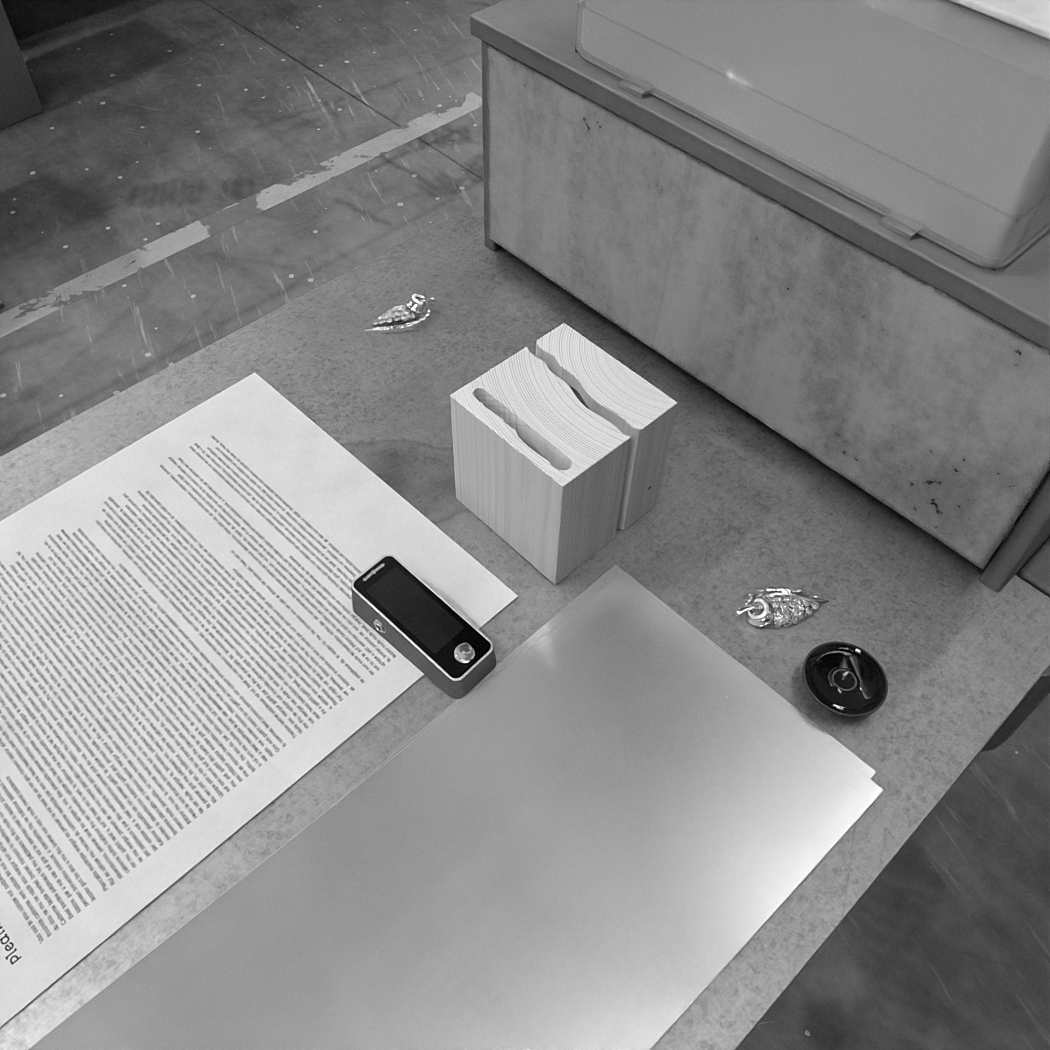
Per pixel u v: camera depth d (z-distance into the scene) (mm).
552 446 584
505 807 546
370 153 2470
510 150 756
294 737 573
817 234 587
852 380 628
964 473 603
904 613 635
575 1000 487
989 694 600
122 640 611
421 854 530
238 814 544
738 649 616
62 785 553
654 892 520
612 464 592
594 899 517
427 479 697
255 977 490
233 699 587
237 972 492
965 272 531
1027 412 547
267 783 555
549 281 836
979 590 647
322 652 608
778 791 555
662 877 524
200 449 709
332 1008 482
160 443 712
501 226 818
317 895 516
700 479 702
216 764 562
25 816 541
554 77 674
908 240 547
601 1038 476
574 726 577
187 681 594
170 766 561
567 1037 476
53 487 687
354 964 495
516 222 800
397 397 747
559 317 807
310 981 490
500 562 654
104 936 503
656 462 639
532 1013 483
